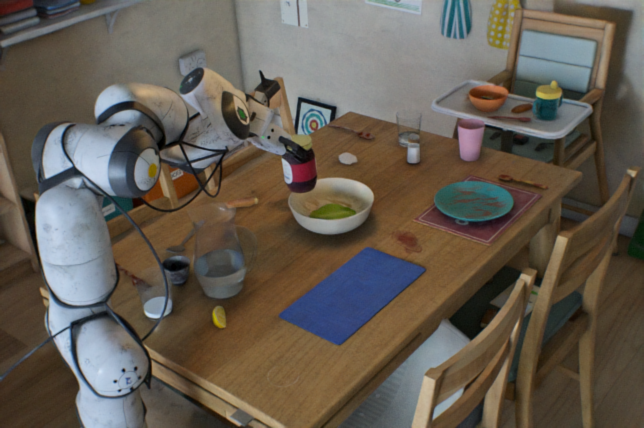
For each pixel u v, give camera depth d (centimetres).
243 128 164.8
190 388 165.5
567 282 188.9
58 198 125.6
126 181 126.2
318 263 193.2
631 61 301.0
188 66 400.5
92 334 135.9
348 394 156.0
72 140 129.0
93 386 133.3
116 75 372.5
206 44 410.5
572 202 341.1
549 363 209.9
